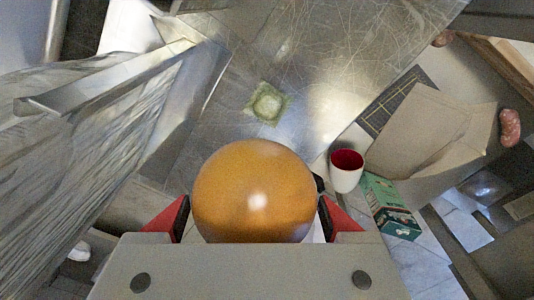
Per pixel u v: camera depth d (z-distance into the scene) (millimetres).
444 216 1556
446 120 555
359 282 78
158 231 115
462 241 1674
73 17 247
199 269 81
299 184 125
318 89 275
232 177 119
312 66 262
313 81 271
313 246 90
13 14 247
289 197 119
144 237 109
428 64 502
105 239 1459
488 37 395
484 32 277
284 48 254
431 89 524
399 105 548
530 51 426
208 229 123
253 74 270
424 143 595
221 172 122
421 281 1948
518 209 1217
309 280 79
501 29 247
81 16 246
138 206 1634
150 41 252
